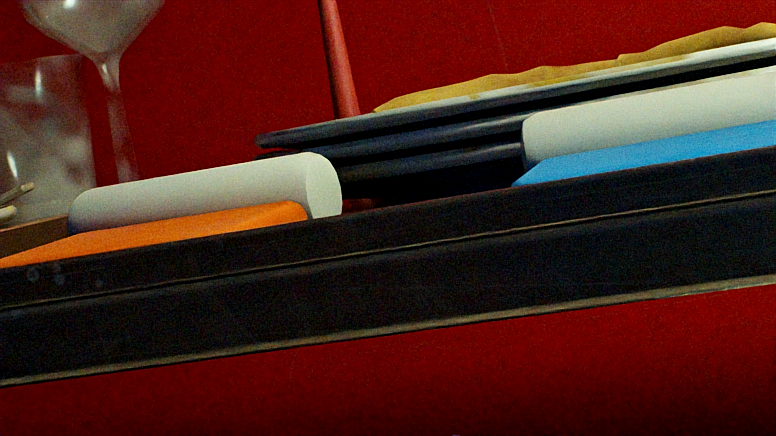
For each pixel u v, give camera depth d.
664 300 1.126
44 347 0.598
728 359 1.118
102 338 0.591
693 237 0.529
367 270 0.560
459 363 1.171
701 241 0.528
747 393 1.117
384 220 0.558
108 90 1.226
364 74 1.170
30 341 0.599
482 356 1.166
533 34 1.133
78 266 0.592
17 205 1.257
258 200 0.659
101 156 1.233
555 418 1.156
